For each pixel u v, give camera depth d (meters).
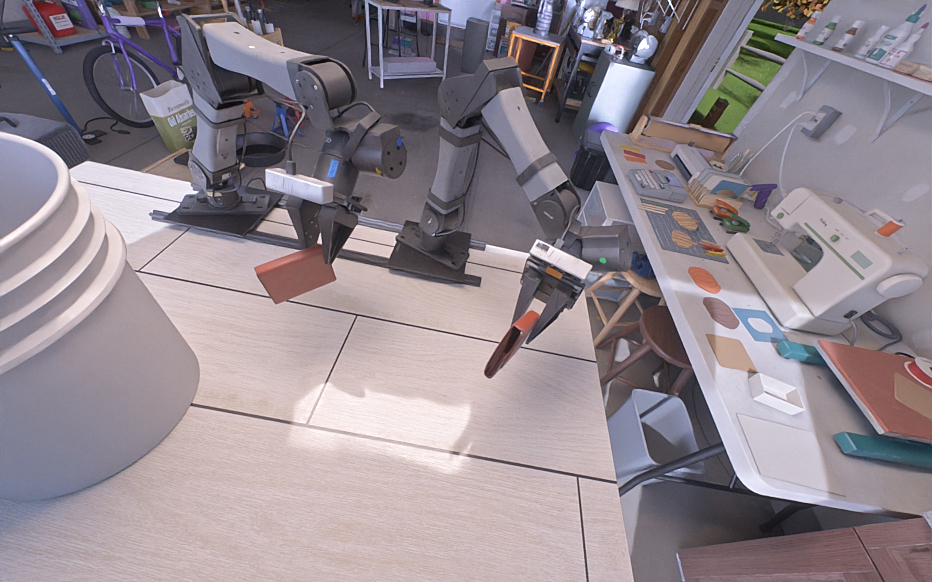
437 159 2.854
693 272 1.088
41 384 0.323
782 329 0.972
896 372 0.791
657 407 1.325
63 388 0.342
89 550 0.406
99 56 2.098
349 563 0.437
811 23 1.415
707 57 2.445
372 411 0.575
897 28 1.114
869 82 1.294
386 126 0.467
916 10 1.190
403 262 0.799
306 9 5.761
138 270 0.689
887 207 1.161
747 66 10.108
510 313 0.781
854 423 0.784
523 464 0.557
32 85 2.568
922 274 0.787
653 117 1.754
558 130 3.818
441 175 0.654
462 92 0.523
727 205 1.340
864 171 1.251
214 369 0.578
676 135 1.774
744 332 0.935
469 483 0.525
